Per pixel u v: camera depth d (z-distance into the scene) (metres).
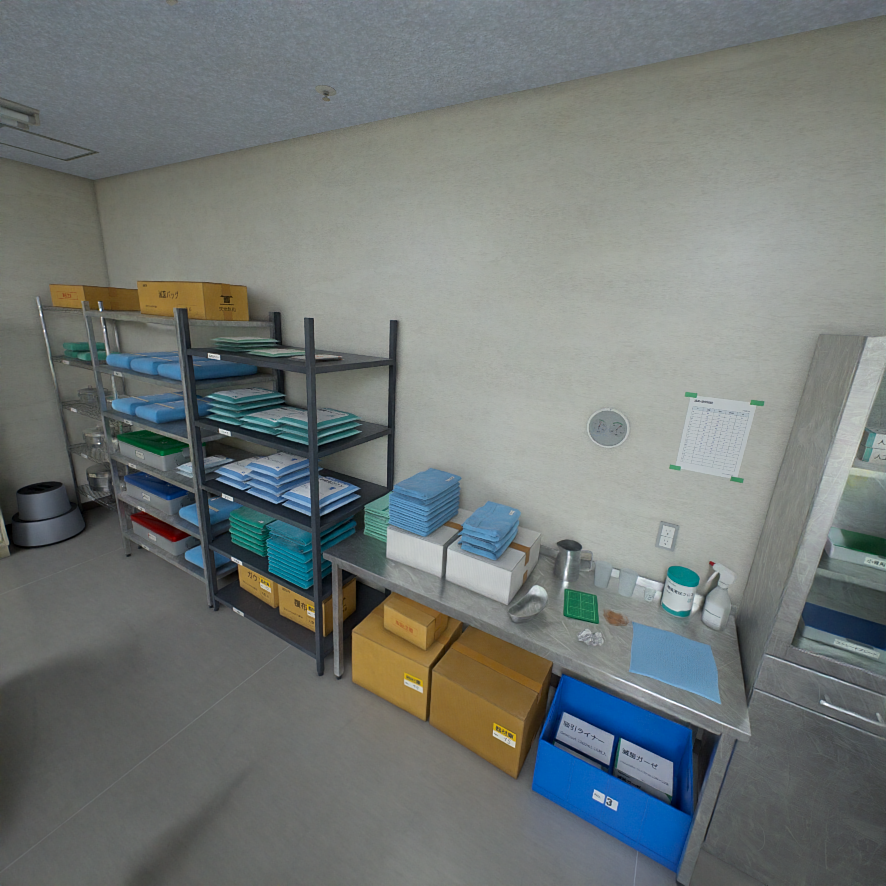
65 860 1.421
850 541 1.243
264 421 2.085
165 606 2.619
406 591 1.742
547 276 1.784
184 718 1.926
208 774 1.704
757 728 1.316
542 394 1.904
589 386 1.794
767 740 1.309
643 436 1.730
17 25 1.452
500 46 1.416
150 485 2.804
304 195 2.337
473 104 1.785
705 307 1.532
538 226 1.759
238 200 2.600
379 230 2.145
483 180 1.832
